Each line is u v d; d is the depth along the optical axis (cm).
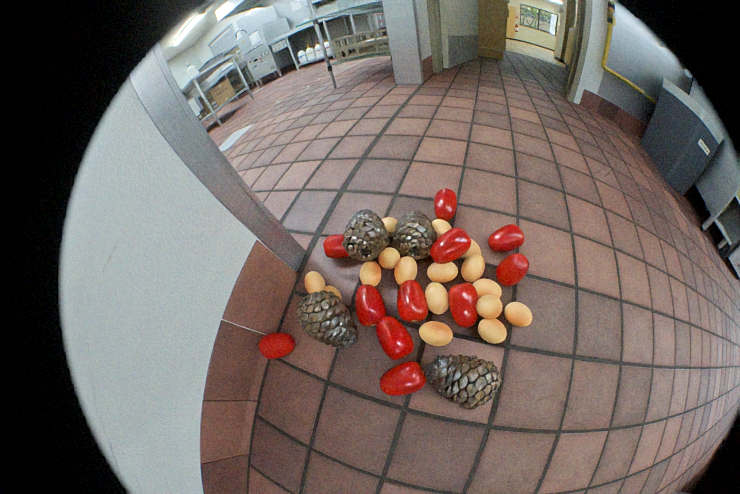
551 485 24.4
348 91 96.9
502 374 35.6
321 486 28.8
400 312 37.5
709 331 23.4
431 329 35.7
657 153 53.1
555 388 32.9
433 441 32.1
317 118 82.4
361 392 36.7
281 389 37.5
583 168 54.4
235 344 31.4
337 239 43.3
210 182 20.4
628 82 38.6
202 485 14.9
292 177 62.7
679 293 33.4
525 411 32.2
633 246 41.7
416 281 39.8
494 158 56.8
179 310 19.5
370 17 152.2
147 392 11.5
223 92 124.0
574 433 28.4
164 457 9.5
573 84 70.6
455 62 106.2
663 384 25.8
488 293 37.6
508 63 125.3
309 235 51.5
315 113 86.7
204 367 24.3
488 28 100.1
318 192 57.3
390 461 31.2
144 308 13.1
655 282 36.7
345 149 65.2
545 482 25.1
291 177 62.9
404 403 35.4
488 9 74.6
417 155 59.5
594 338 35.1
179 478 10.2
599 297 38.2
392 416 34.5
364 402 35.8
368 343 40.0
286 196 59.0
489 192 51.4
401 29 56.3
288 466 30.6
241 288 31.8
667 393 24.1
